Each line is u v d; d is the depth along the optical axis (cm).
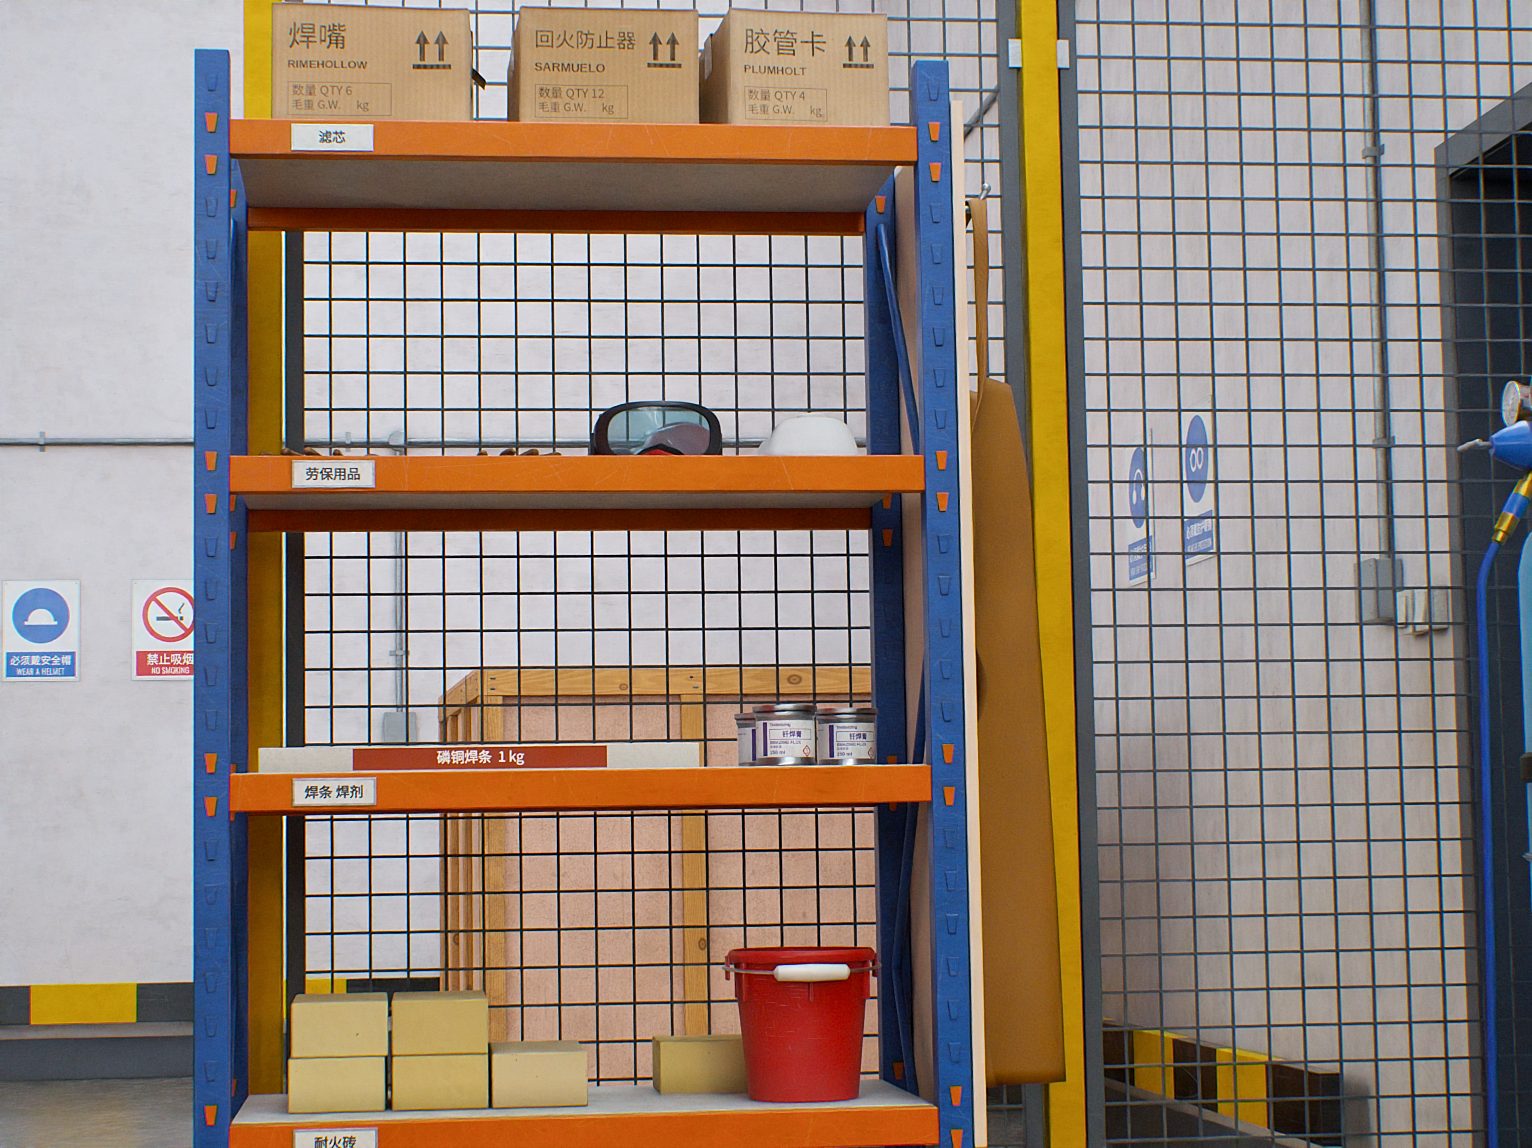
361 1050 353.2
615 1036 716.2
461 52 361.1
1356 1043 628.1
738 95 364.4
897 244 399.9
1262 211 693.3
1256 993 701.5
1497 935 555.6
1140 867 811.2
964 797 353.1
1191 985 759.4
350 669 398.1
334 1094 352.4
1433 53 578.2
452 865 811.3
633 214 397.6
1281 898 681.2
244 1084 380.2
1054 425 410.4
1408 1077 595.7
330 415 401.4
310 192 383.6
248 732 387.5
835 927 727.8
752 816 726.9
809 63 366.5
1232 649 720.3
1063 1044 373.2
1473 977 555.9
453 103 360.5
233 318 389.1
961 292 358.7
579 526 392.8
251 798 343.6
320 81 359.3
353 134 352.0
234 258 385.4
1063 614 408.0
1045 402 410.6
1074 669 409.5
